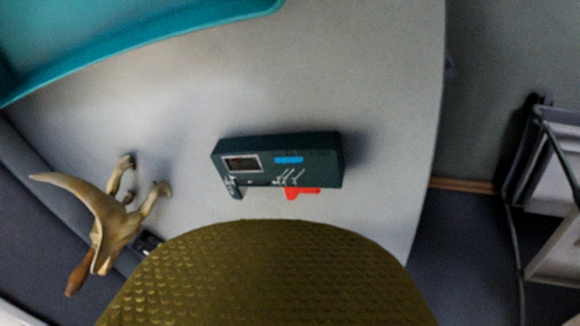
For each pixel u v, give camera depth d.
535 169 0.592
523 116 0.613
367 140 0.187
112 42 0.175
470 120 0.751
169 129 0.267
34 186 0.424
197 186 0.328
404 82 0.140
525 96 0.564
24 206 0.435
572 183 0.369
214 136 0.252
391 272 0.083
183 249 0.112
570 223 0.392
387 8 0.111
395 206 0.224
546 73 0.468
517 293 0.603
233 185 0.264
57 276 0.503
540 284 0.611
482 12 0.475
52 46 0.220
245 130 0.232
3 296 0.416
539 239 0.678
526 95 0.559
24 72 0.263
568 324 0.363
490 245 0.773
